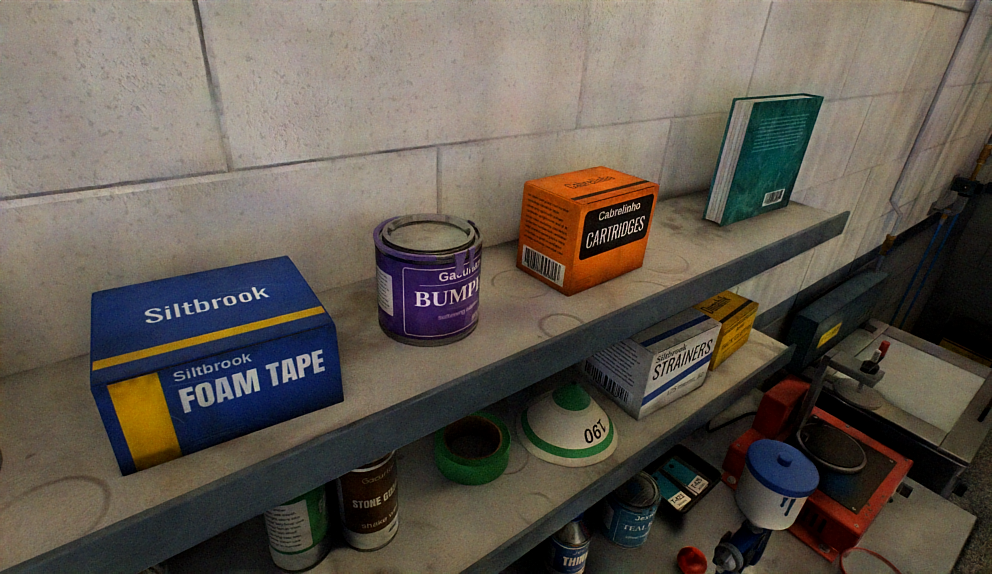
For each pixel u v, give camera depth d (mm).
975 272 3141
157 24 387
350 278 583
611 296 591
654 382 787
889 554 1117
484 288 589
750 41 880
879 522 1189
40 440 359
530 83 626
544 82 639
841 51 1111
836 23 1045
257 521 619
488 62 578
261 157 471
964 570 2066
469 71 568
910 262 2506
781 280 1461
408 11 499
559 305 567
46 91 364
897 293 2622
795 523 1165
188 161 436
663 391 819
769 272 1378
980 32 1685
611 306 572
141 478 338
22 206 381
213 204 462
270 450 365
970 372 1668
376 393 424
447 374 452
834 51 1090
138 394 320
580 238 553
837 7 1021
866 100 1310
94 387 306
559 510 646
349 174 531
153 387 324
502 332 514
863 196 1617
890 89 1385
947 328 3026
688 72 809
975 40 1686
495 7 555
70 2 353
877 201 1735
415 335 479
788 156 843
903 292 2714
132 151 409
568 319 543
